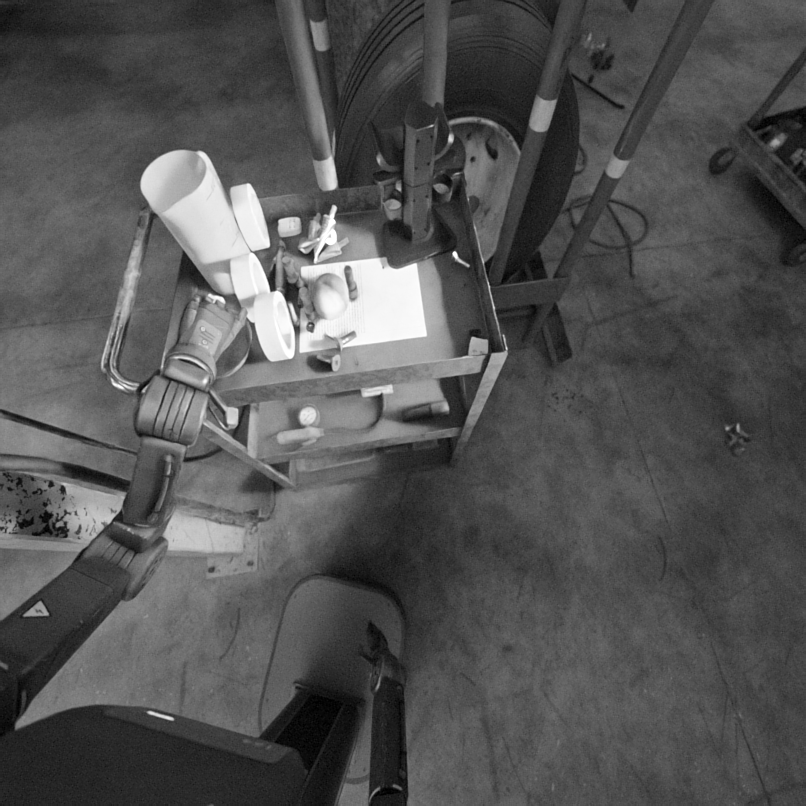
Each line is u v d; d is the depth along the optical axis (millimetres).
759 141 1813
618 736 1108
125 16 2804
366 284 732
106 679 1166
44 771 232
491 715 1128
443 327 692
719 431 1487
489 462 1439
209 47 2629
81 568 429
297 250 768
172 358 414
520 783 1066
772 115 1895
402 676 686
